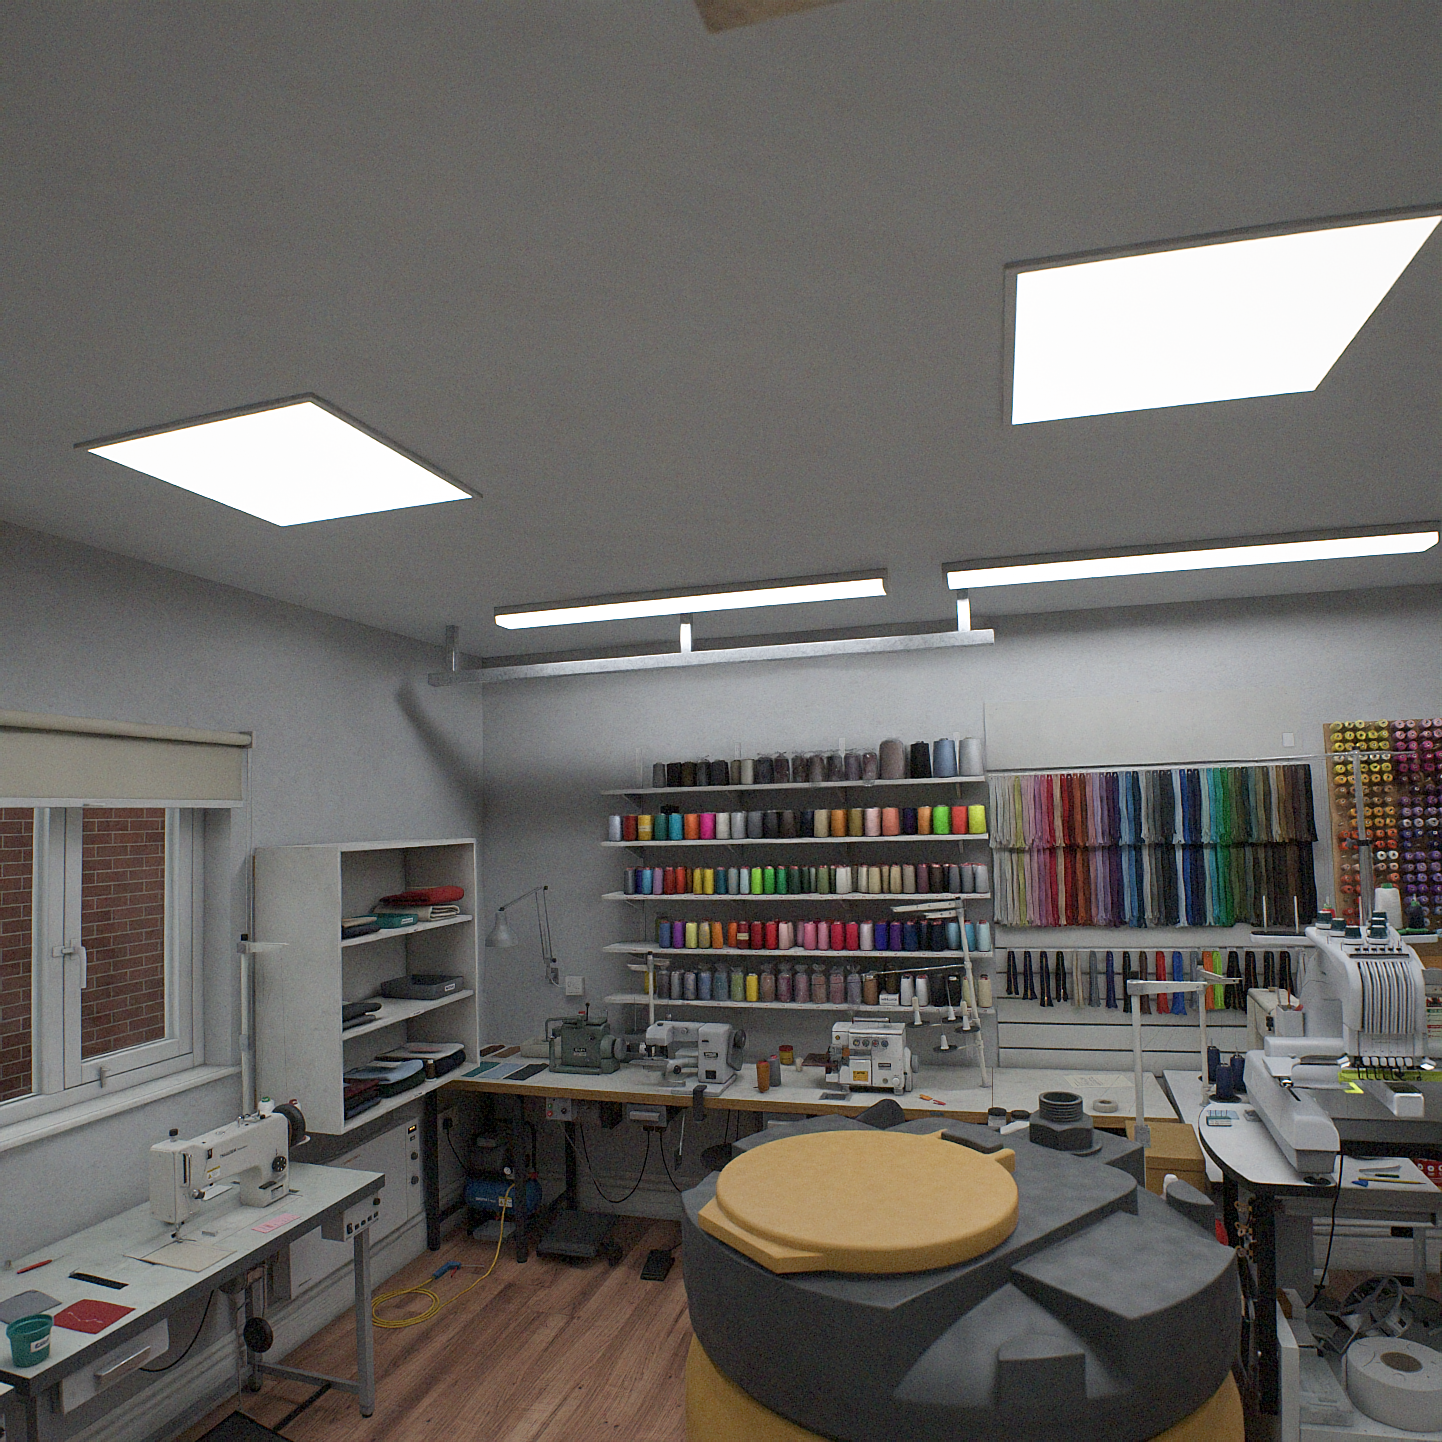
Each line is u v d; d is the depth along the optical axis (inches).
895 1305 47.94
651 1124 144.38
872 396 72.62
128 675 107.55
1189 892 145.37
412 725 162.67
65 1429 92.25
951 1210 55.21
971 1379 47.19
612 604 135.78
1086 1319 49.12
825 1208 56.23
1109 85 40.24
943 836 149.24
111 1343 75.88
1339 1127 86.51
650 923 172.54
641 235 51.15
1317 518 105.94
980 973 155.44
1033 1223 56.88
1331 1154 78.53
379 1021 128.30
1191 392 71.45
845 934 156.05
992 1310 51.05
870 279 56.14
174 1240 93.53
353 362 64.33
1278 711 144.65
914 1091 141.51
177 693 114.39
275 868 123.44
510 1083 151.69
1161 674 150.69
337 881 120.46
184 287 53.87
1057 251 53.31
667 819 164.36
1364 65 38.48
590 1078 153.84
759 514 101.34
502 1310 135.61
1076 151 44.69
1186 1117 122.71
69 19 34.33
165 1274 86.77
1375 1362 80.52
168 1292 83.26
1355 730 140.08
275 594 129.36
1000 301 58.83
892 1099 130.31
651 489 92.52
